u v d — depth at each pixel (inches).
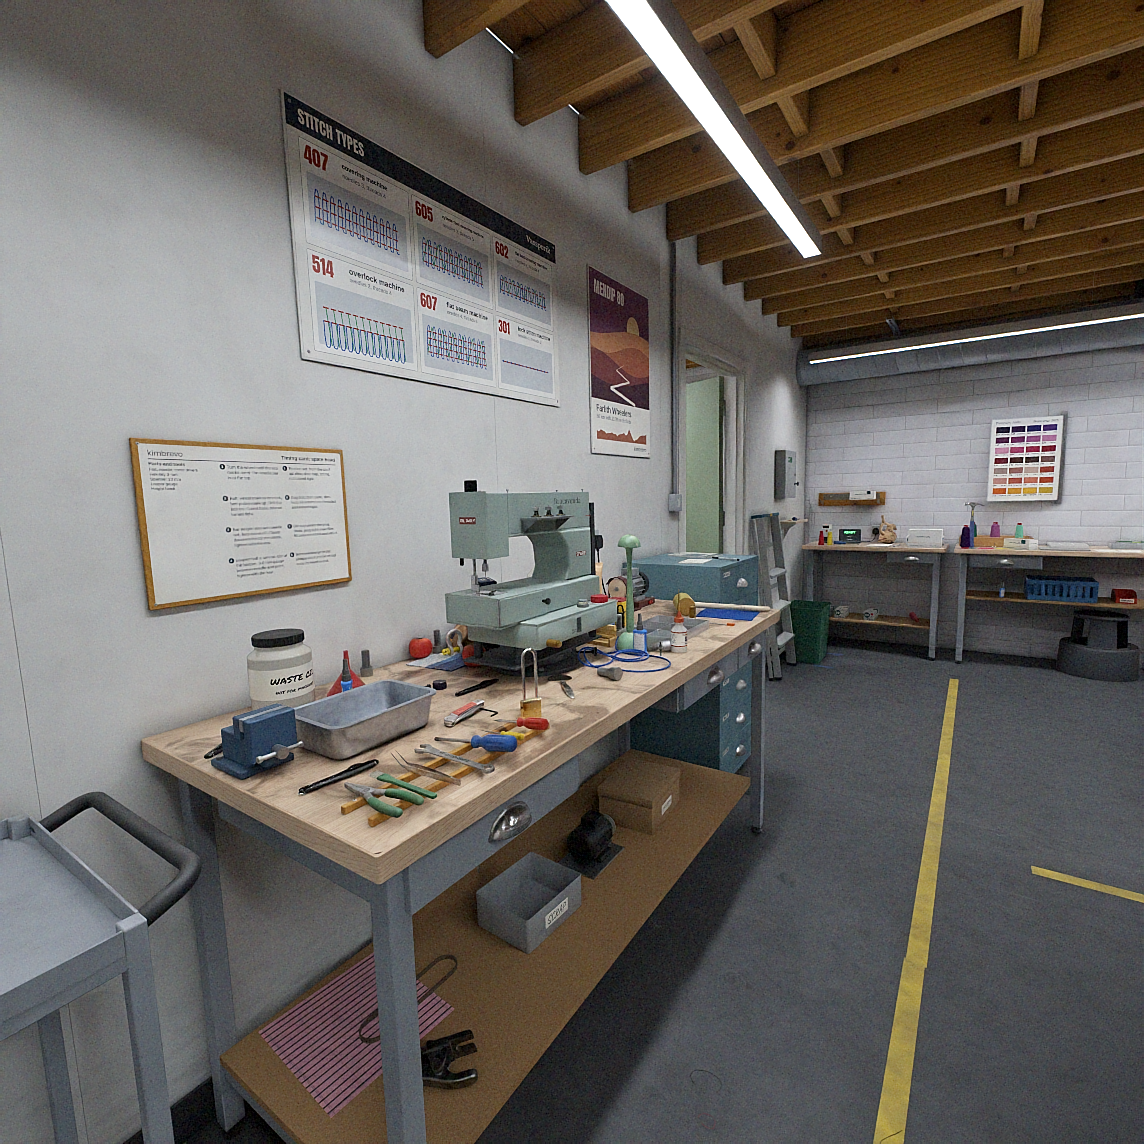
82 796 38.66
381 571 61.49
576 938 58.39
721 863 82.37
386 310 60.17
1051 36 67.71
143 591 43.98
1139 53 74.12
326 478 55.37
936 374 182.31
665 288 111.79
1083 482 166.01
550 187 81.65
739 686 102.32
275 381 51.39
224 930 46.85
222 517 47.93
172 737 44.34
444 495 68.22
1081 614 159.09
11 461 37.67
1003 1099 49.68
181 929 47.25
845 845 85.78
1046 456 168.43
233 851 50.34
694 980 62.68
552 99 71.47
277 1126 42.92
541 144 79.61
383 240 59.47
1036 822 90.33
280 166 50.86
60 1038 39.08
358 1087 44.05
